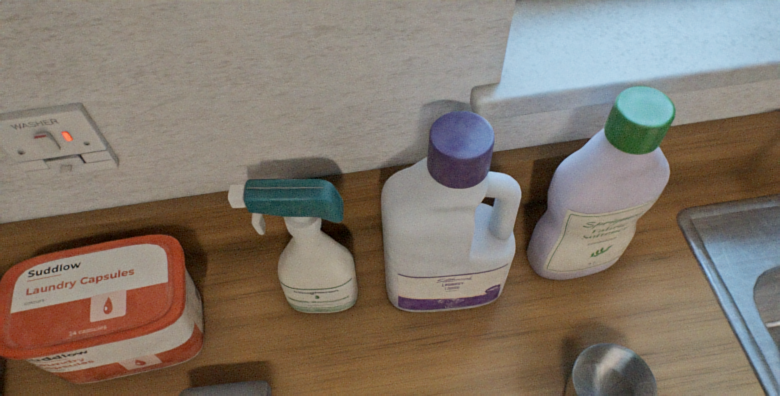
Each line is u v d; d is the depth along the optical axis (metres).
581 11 0.654
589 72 0.603
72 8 0.457
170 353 0.636
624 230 0.637
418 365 0.658
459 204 0.515
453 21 0.525
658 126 0.492
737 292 0.690
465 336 0.675
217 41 0.504
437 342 0.672
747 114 0.713
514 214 0.576
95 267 0.607
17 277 0.605
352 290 0.664
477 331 0.677
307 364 0.663
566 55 0.618
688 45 0.619
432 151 0.482
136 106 0.551
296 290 0.641
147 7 0.467
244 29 0.498
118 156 0.604
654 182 0.564
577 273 0.693
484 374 0.650
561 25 0.643
